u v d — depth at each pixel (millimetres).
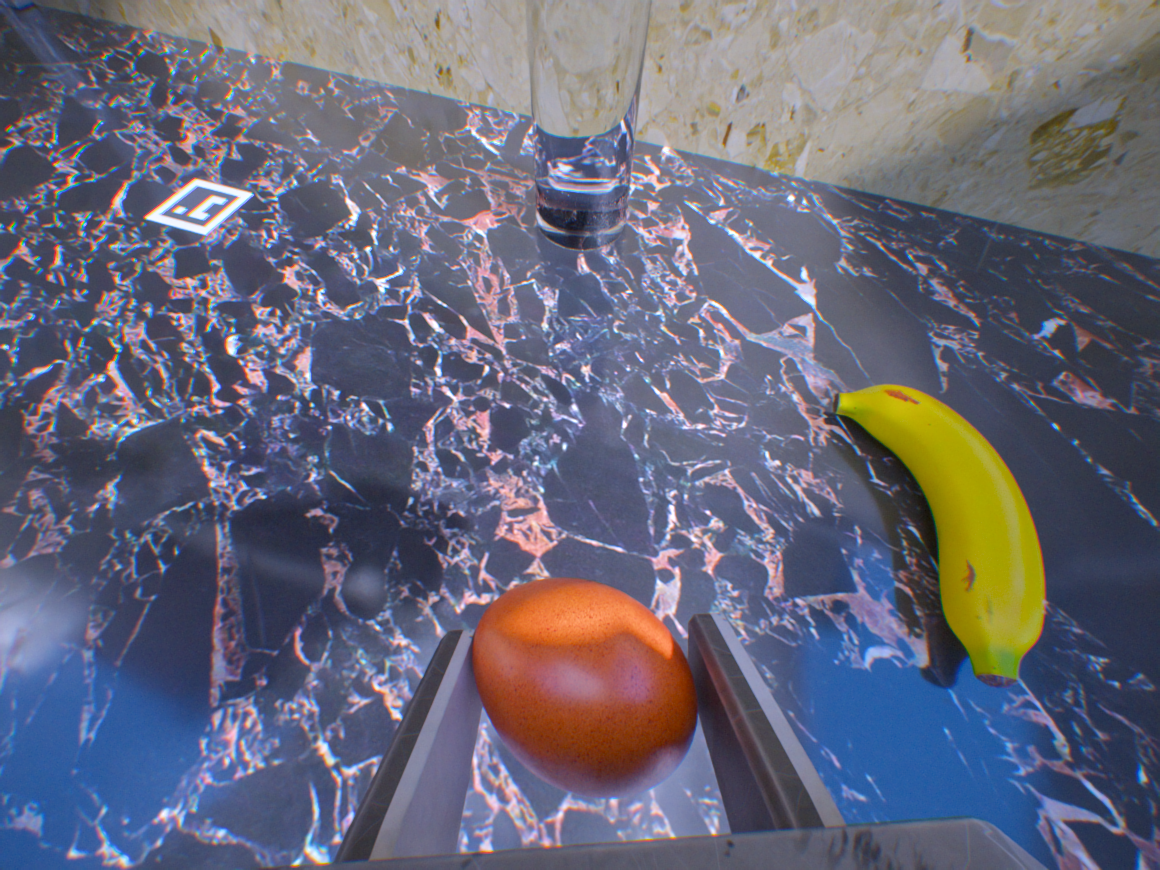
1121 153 336
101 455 258
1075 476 275
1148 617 236
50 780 186
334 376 290
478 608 225
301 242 351
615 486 260
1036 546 216
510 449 269
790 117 384
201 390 281
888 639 225
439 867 51
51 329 300
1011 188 375
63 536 235
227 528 240
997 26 305
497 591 230
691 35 361
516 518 249
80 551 231
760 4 334
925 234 385
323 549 237
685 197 398
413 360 299
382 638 217
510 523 247
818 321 331
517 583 232
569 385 294
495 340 310
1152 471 279
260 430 269
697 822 188
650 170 416
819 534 251
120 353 293
